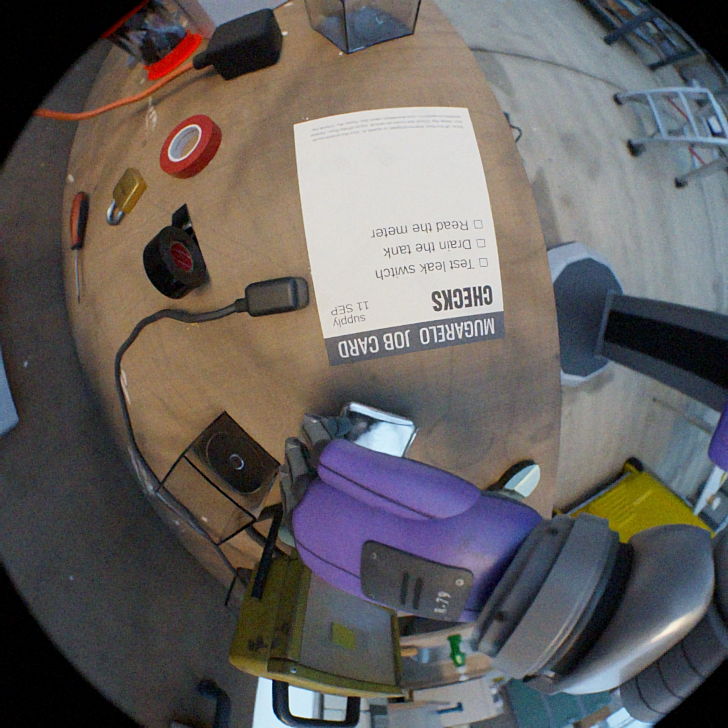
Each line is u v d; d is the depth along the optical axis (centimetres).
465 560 6.9
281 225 18.2
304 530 9.5
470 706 47.5
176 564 24.8
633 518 105.8
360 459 9.6
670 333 56.0
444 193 18.3
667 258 107.3
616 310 81.8
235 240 18.1
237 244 18.2
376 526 8.4
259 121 15.0
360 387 22.4
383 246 19.3
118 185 12.9
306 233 18.5
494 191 18.5
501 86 77.8
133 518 21.4
